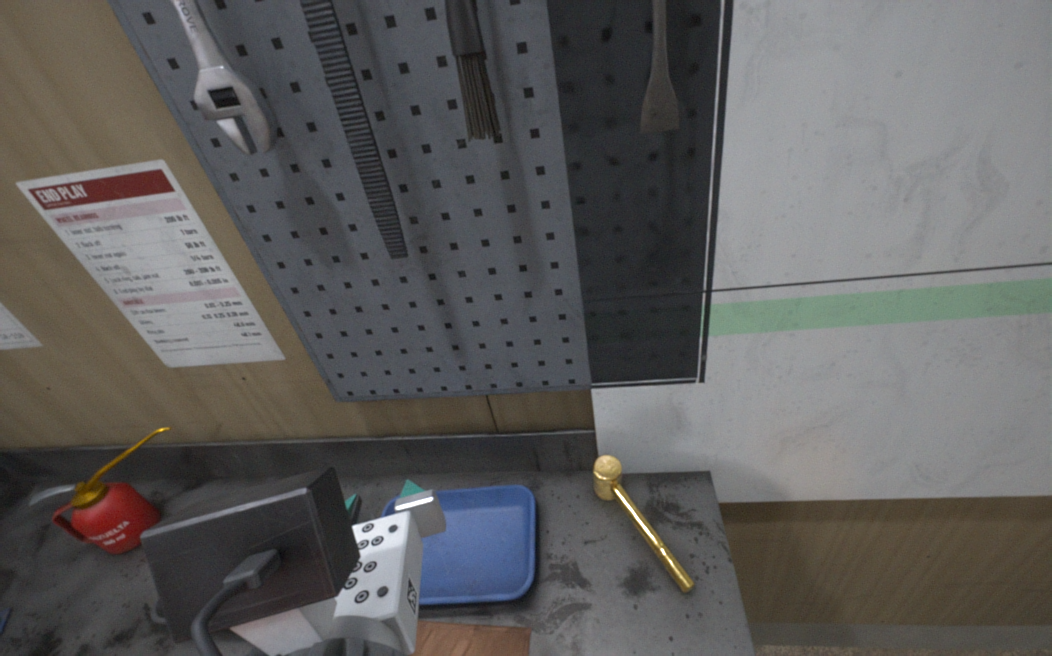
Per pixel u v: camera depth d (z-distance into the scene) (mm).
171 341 695
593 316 598
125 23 436
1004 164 448
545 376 668
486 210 522
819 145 452
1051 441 667
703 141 459
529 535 685
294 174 514
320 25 377
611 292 574
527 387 684
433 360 667
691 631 586
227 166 514
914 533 898
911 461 716
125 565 789
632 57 420
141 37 442
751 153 462
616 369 649
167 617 178
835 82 419
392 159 495
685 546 673
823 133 445
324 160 502
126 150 554
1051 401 622
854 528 904
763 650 1265
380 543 293
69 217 578
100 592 754
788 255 525
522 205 515
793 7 388
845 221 496
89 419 889
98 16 469
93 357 781
